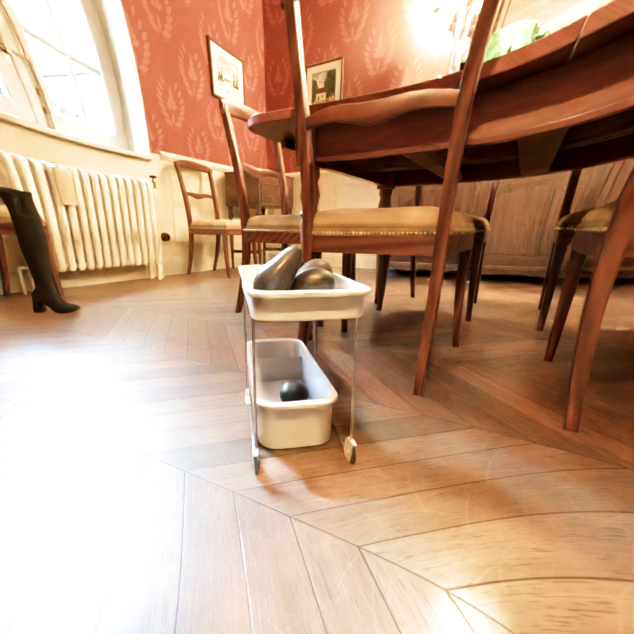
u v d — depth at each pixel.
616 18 0.821
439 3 3.144
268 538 0.519
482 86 0.945
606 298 0.776
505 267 2.871
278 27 3.867
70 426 0.807
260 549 0.502
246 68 3.795
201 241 3.569
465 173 1.764
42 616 0.448
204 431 0.785
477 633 0.423
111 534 0.531
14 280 2.319
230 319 1.736
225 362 1.183
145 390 0.980
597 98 0.895
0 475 0.667
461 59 1.434
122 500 0.591
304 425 0.709
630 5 0.815
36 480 0.646
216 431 0.785
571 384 0.806
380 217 0.973
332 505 0.579
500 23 3.062
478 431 0.794
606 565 0.520
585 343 0.794
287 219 1.597
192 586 0.455
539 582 0.481
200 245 3.571
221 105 1.588
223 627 0.414
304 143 0.982
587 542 0.545
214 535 0.524
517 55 0.872
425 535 0.527
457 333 1.324
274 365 1.018
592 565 0.516
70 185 2.304
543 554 0.516
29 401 0.923
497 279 3.111
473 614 0.437
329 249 1.048
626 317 1.787
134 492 0.608
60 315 1.781
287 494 0.602
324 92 3.752
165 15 3.023
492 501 0.595
